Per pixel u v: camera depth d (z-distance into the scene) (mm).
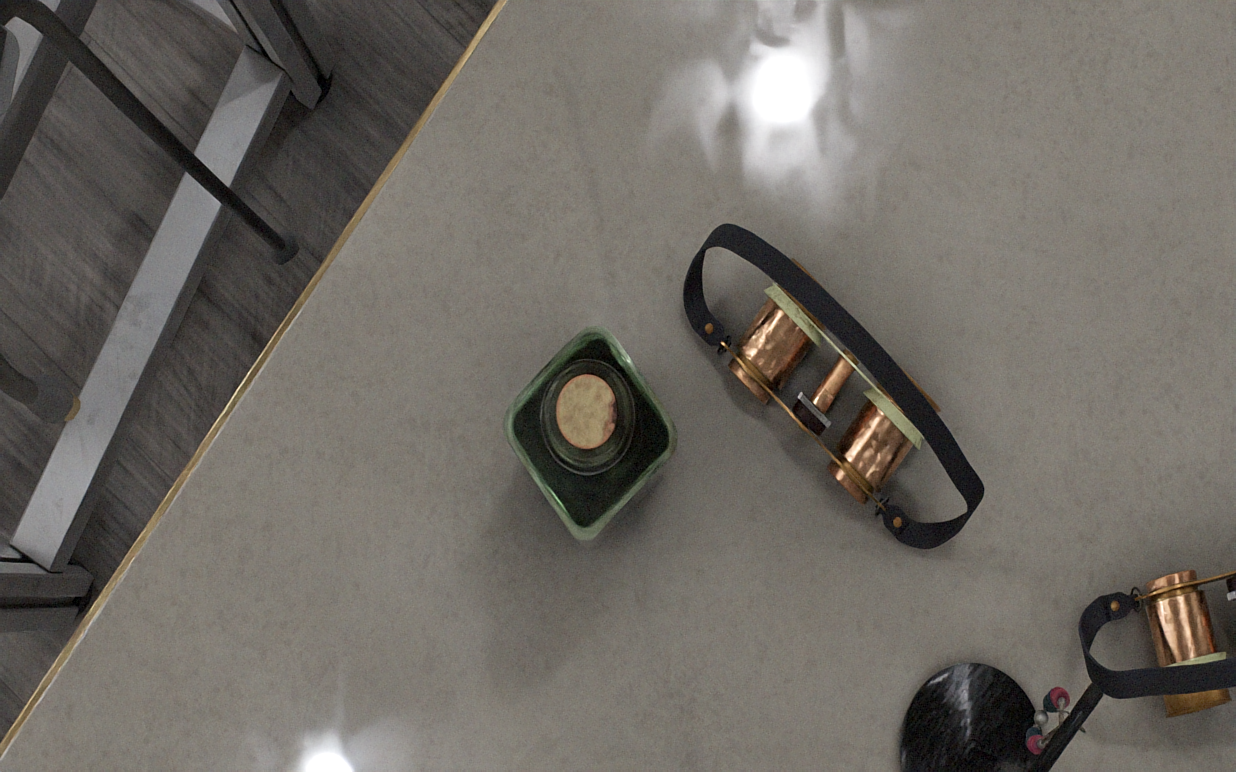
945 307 781
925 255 782
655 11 789
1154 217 783
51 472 1419
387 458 777
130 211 1572
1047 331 780
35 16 546
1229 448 777
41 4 551
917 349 780
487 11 1583
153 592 773
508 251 783
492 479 776
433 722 770
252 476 776
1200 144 786
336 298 781
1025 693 767
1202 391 779
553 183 785
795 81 787
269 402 778
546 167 785
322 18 1583
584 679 771
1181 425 778
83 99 1578
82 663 771
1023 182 785
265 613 773
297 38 1451
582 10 789
